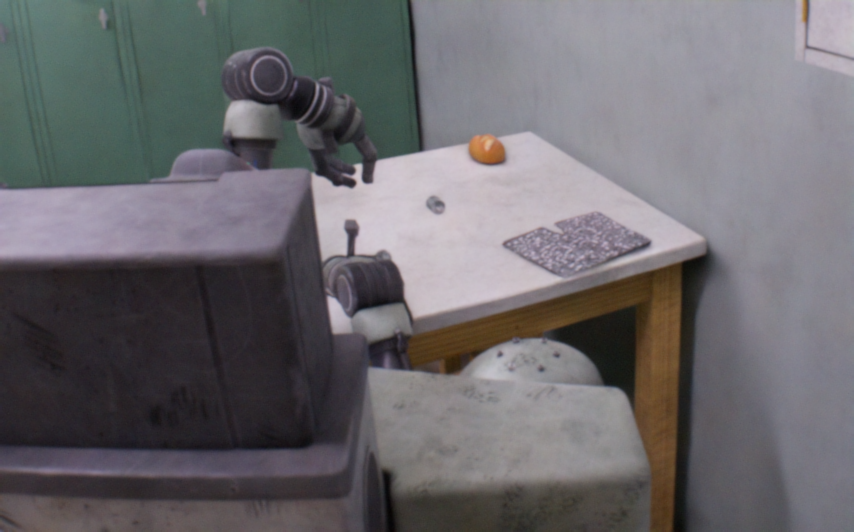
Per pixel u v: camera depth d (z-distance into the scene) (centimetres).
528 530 47.9
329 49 278.1
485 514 47.4
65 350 35.0
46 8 241.6
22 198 40.5
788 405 131.8
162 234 35.9
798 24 100.4
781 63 124.8
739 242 139.9
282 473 34.9
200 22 260.5
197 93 264.0
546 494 47.3
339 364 43.2
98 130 253.9
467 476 47.9
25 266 34.0
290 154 279.3
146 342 35.0
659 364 150.7
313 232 42.2
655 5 154.1
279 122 107.5
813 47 98.7
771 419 136.4
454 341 133.9
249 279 34.5
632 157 169.1
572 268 137.0
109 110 254.2
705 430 155.9
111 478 34.6
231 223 36.8
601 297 143.5
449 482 47.5
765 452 138.7
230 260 34.2
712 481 155.3
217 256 34.2
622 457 48.6
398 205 168.7
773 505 137.7
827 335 121.6
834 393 121.1
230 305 34.7
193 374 35.4
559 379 60.6
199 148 267.3
